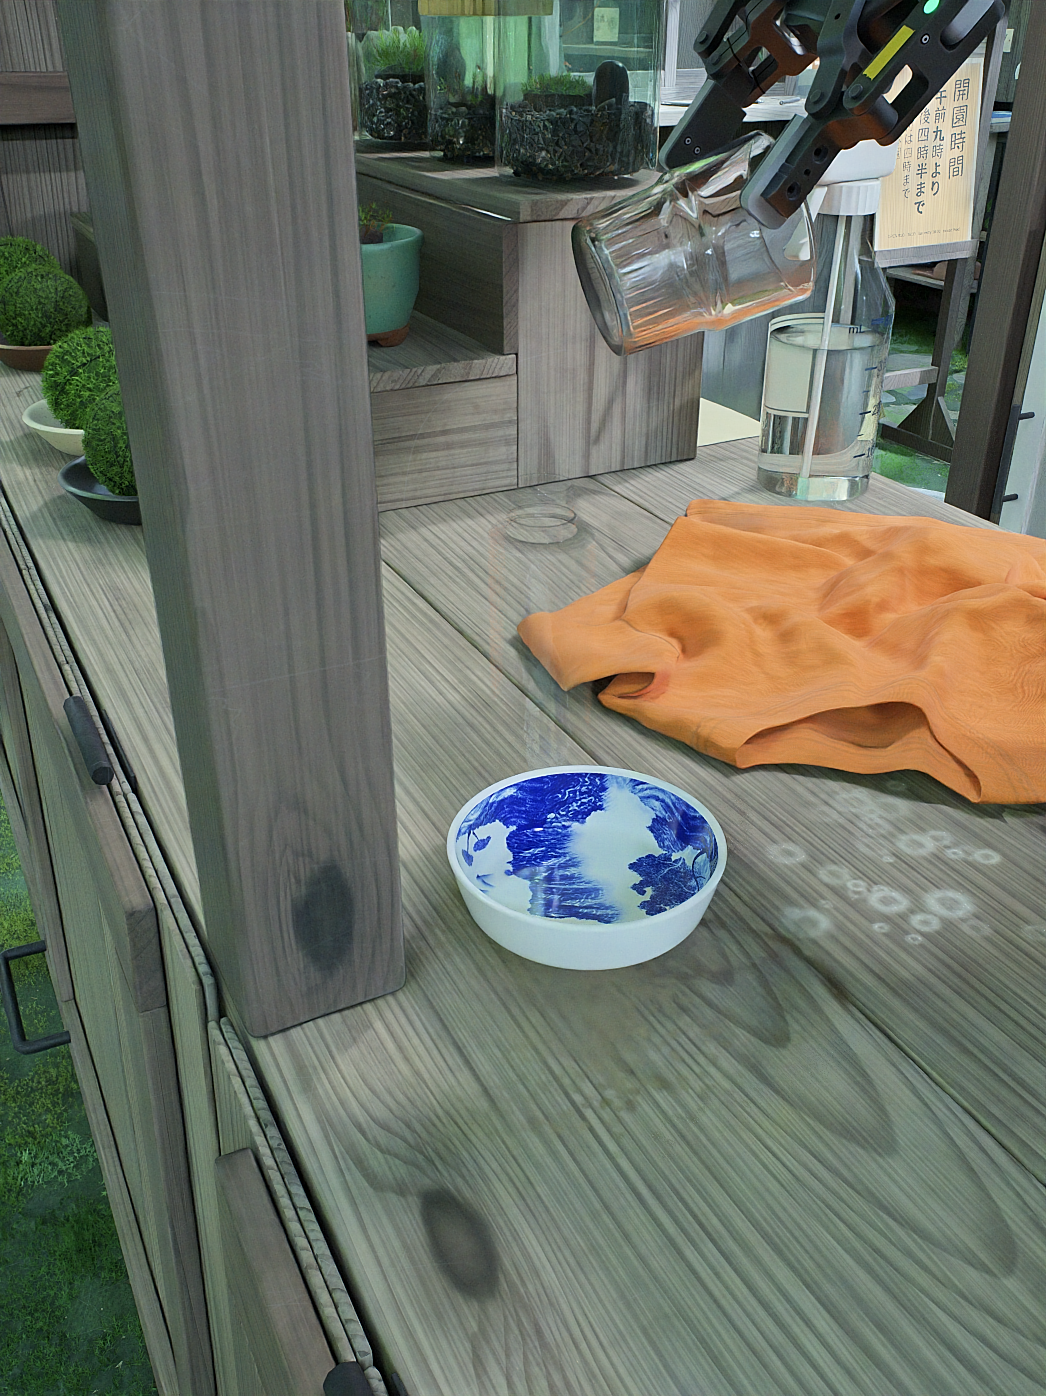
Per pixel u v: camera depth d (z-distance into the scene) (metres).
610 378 0.786
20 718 0.884
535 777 0.439
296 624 0.315
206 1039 0.401
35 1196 1.334
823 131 0.480
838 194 0.692
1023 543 0.699
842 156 0.679
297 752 0.331
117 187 0.263
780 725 0.520
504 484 0.783
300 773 0.334
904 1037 0.372
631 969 0.397
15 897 1.764
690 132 0.538
